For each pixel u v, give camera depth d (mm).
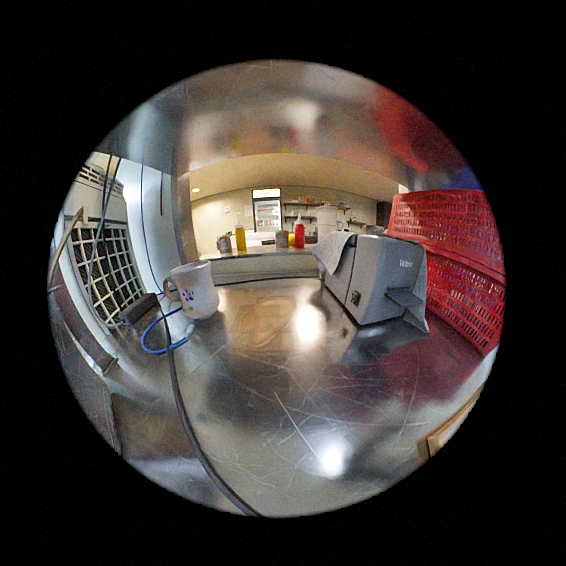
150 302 225
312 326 175
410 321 140
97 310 102
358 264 157
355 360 111
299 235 528
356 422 51
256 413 71
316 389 90
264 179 1949
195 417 57
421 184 136
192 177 1263
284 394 89
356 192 2190
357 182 1648
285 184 2263
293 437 51
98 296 109
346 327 164
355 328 159
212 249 2988
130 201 225
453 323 79
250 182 2029
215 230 2760
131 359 86
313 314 201
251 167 1417
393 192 1479
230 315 207
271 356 131
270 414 71
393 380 73
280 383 100
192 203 2346
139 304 185
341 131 98
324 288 291
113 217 142
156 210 282
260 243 1297
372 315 146
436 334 93
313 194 2405
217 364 117
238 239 530
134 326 151
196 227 2671
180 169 180
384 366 92
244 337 160
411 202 148
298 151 198
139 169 162
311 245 718
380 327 150
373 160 157
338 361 115
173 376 87
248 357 130
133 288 296
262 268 417
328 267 245
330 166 1304
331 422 58
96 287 107
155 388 68
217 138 119
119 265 212
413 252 101
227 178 1666
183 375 95
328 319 186
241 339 156
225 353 133
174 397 68
